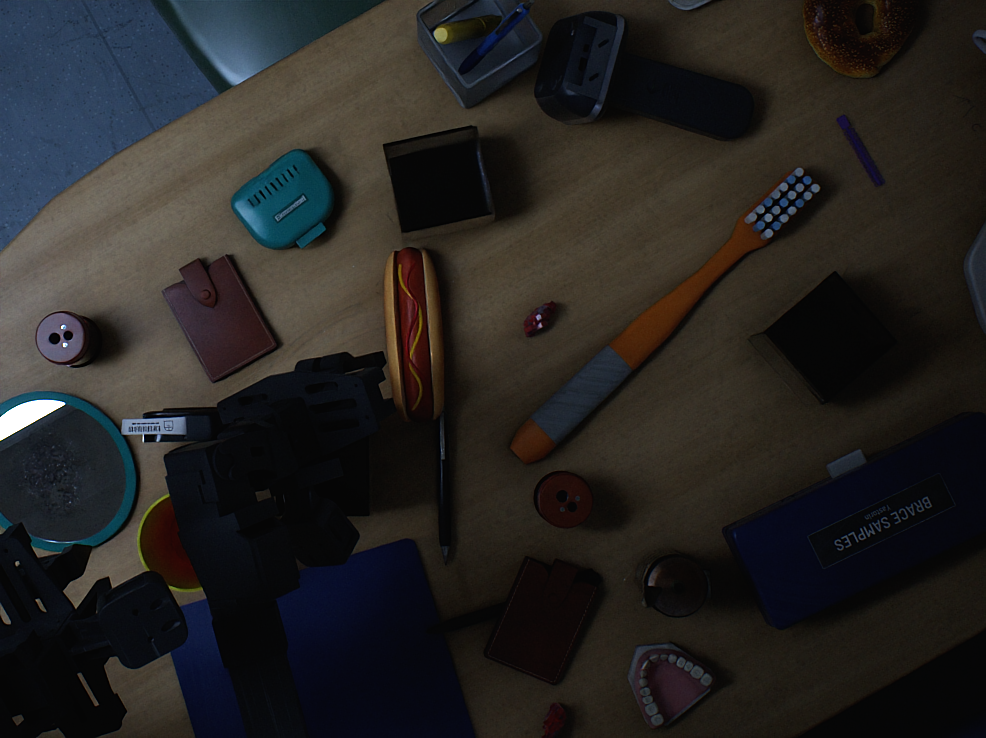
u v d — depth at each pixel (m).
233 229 1.691
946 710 2.286
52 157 2.485
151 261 1.695
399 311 1.645
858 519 1.551
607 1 1.684
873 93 1.651
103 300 1.694
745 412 1.627
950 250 1.627
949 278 1.624
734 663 1.601
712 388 1.632
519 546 1.631
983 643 2.292
